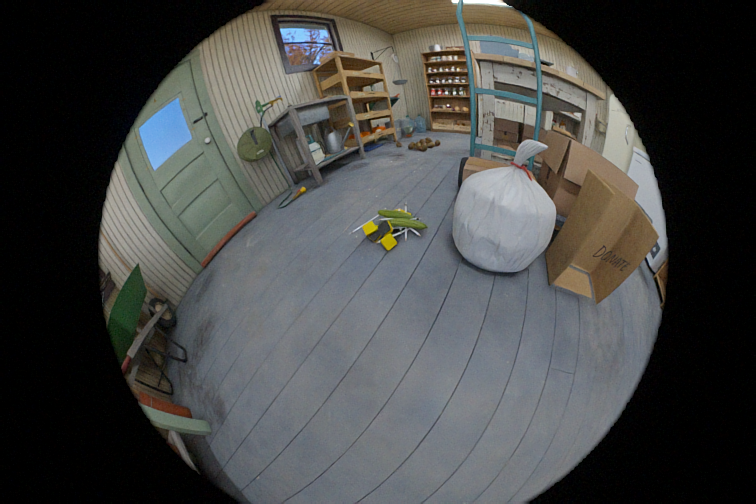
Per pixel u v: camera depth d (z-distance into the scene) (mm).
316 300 540
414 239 646
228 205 1060
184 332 500
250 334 476
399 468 166
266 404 297
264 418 260
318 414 288
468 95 1787
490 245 384
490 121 562
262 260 767
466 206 400
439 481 115
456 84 1615
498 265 415
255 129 836
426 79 1733
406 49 1393
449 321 413
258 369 380
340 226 804
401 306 474
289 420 268
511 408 208
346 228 781
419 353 374
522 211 281
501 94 314
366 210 856
